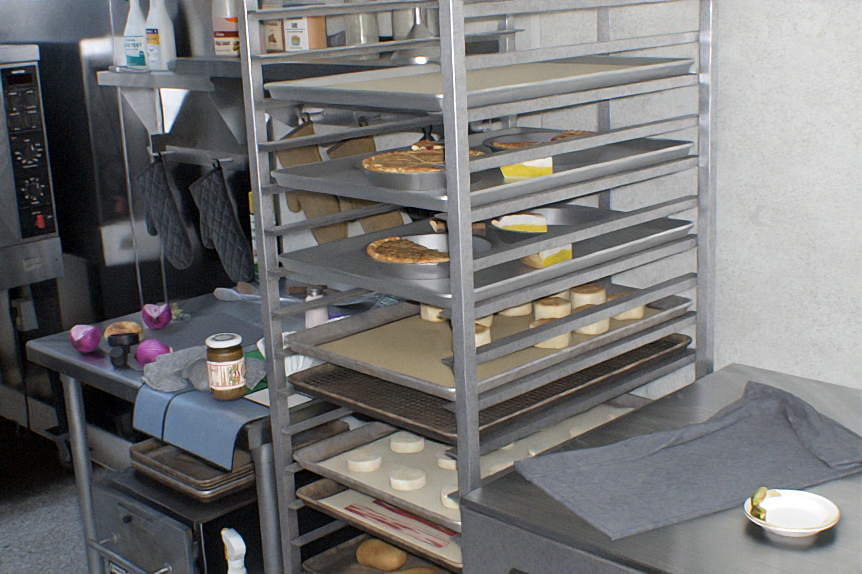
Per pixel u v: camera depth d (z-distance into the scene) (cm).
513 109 184.2
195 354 245.6
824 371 224.4
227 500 274.4
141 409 246.3
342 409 231.6
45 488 422.5
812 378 226.5
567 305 225.8
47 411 465.2
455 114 172.2
